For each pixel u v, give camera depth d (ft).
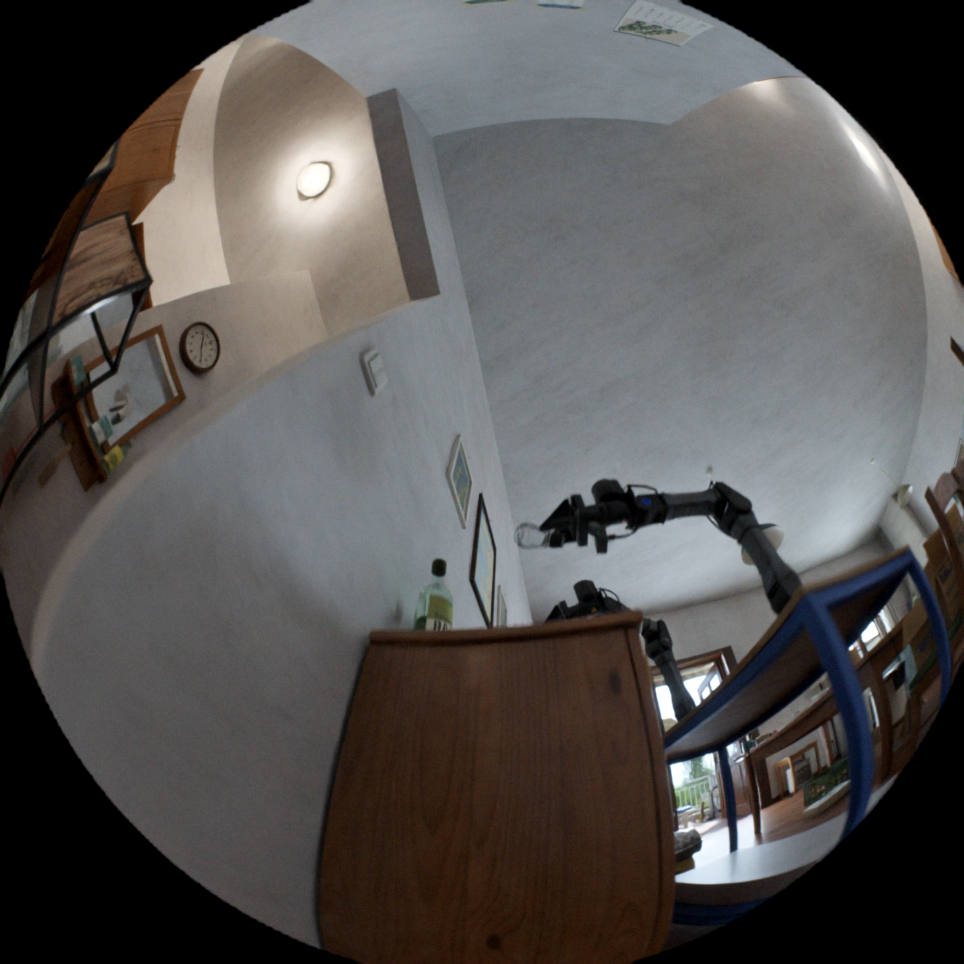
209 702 0.647
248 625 0.938
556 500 10.299
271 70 2.567
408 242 4.277
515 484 10.028
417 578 2.601
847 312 6.100
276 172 5.175
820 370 7.369
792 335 6.984
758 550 2.006
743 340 7.318
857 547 11.797
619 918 0.309
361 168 5.476
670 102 3.241
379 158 3.491
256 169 4.978
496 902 0.501
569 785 0.928
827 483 9.616
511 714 1.233
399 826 0.827
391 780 1.013
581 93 3.503
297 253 6.534
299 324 6.546
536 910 0.444
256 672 0.901
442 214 5.541
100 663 0.300
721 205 5.466
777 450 9.016
